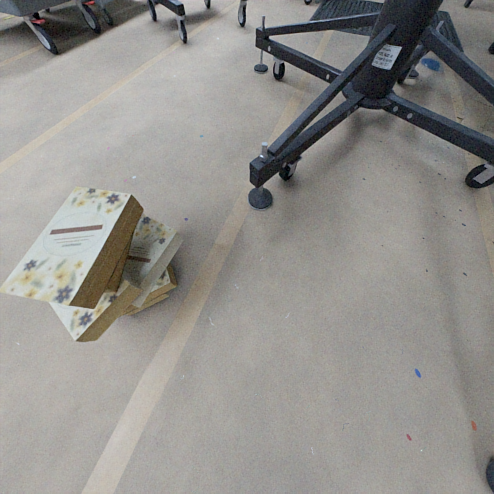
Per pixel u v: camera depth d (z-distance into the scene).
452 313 0.443
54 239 0.247
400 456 0.331
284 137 0.467
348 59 1.092
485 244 0.531
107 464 0.322
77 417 0.350
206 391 0.370
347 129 0.776
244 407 0.359
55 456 0.326
